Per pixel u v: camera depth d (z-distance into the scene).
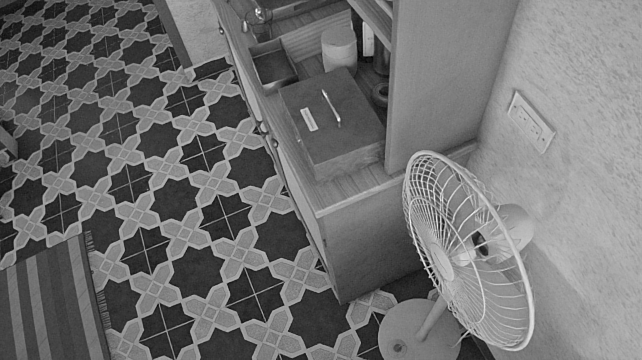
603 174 0.685
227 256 1.891
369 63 1.207
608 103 0.615
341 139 0.965
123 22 2.865
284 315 1.740
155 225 1.993
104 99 2.464
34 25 2.995
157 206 2.047
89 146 2.278
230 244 1.921
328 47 1.059
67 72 2.635
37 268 1.893
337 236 1.163
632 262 0.684
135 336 1.715
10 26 3.040
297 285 1.805
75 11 3.022
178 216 2.011
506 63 0.824
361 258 1.386
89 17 2.951
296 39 1.274
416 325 1.652
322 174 0.974
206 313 1.759
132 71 2.574
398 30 0.646
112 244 1.951
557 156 0.789
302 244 1.902
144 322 1.746
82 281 1.850
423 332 1.485
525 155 0.890
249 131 2.252
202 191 2.076
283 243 1.910
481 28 0.722
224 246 1.918
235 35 1.310
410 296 1.750
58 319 1.754
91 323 1.743
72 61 2.691
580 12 0.592
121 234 1.977
